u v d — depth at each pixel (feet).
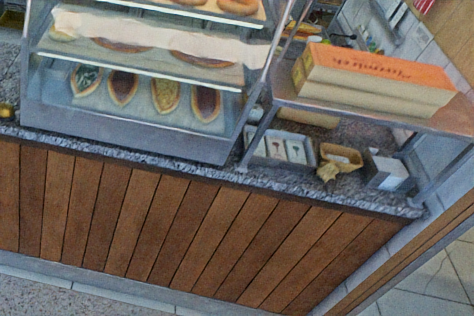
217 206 5.631
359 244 5.579
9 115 5.285
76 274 7.533
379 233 5.370
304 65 4.440
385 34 6.634
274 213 5.508
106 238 6.639
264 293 6.776
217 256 6.368
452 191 4.644
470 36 4.905
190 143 4.889
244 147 5.142
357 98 4.267
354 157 5.239
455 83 4.965
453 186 4.647
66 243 6.954
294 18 11.284
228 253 6.265
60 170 5.777
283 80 4.566
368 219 5.241
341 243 5.630
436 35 5.478
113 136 5.055
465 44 4.952
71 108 4.898
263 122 4.566
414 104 4.196
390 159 5.163
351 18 7.859
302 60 4.541
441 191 4.797
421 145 5.282
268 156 5.208
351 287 6.005
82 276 7.537
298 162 5.111
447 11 5.378
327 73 4.185
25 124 5.214
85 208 6.229
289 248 5.911
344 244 5.631
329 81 4.235
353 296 6.058
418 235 5.005
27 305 7.330
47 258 7.391
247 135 5.416
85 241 6.804
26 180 6.074
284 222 5.584
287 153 5.242
